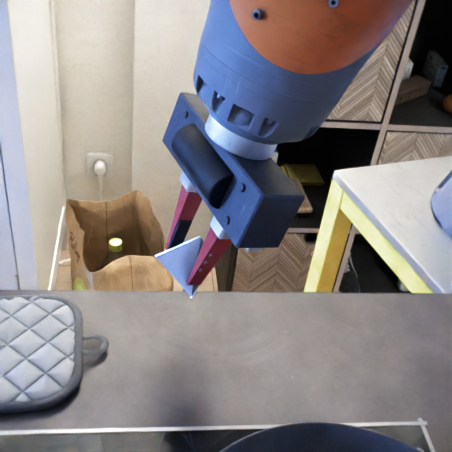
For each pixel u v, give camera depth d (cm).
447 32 169.1
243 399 51.3
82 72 168.4
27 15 123.2
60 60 165.7
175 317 57.8
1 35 104.1
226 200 43.2
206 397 51.1
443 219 90.2
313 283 112.4
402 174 101.2
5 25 103.2
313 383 53.4
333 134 182.5
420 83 158.7
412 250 85.3
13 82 109.5
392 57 136.2
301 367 54.6
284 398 51.8
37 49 136.1
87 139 181.3
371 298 62.7
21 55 117.8
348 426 44.9
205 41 39.7
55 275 170.4
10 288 139.8
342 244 106.6
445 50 172.4
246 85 38.1
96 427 47.8
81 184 190.8
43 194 149.4
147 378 52.0
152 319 57.3
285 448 44.5
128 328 56.2
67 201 153.8
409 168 102.9
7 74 108.5
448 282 80.7
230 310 59.3
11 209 126.3
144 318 57.3
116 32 162.4
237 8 36.2
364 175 99.7
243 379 52.9
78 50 164.5
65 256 197.3
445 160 106.3
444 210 90.4
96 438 46.5
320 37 35.3
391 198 95.2
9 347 51.6
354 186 96.8
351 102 142.2
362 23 35.1
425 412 52.2
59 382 49.5
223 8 37.3
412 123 148.3
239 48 37.2
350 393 52.9
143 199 158.4
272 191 40.8
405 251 85.5
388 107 143.8
